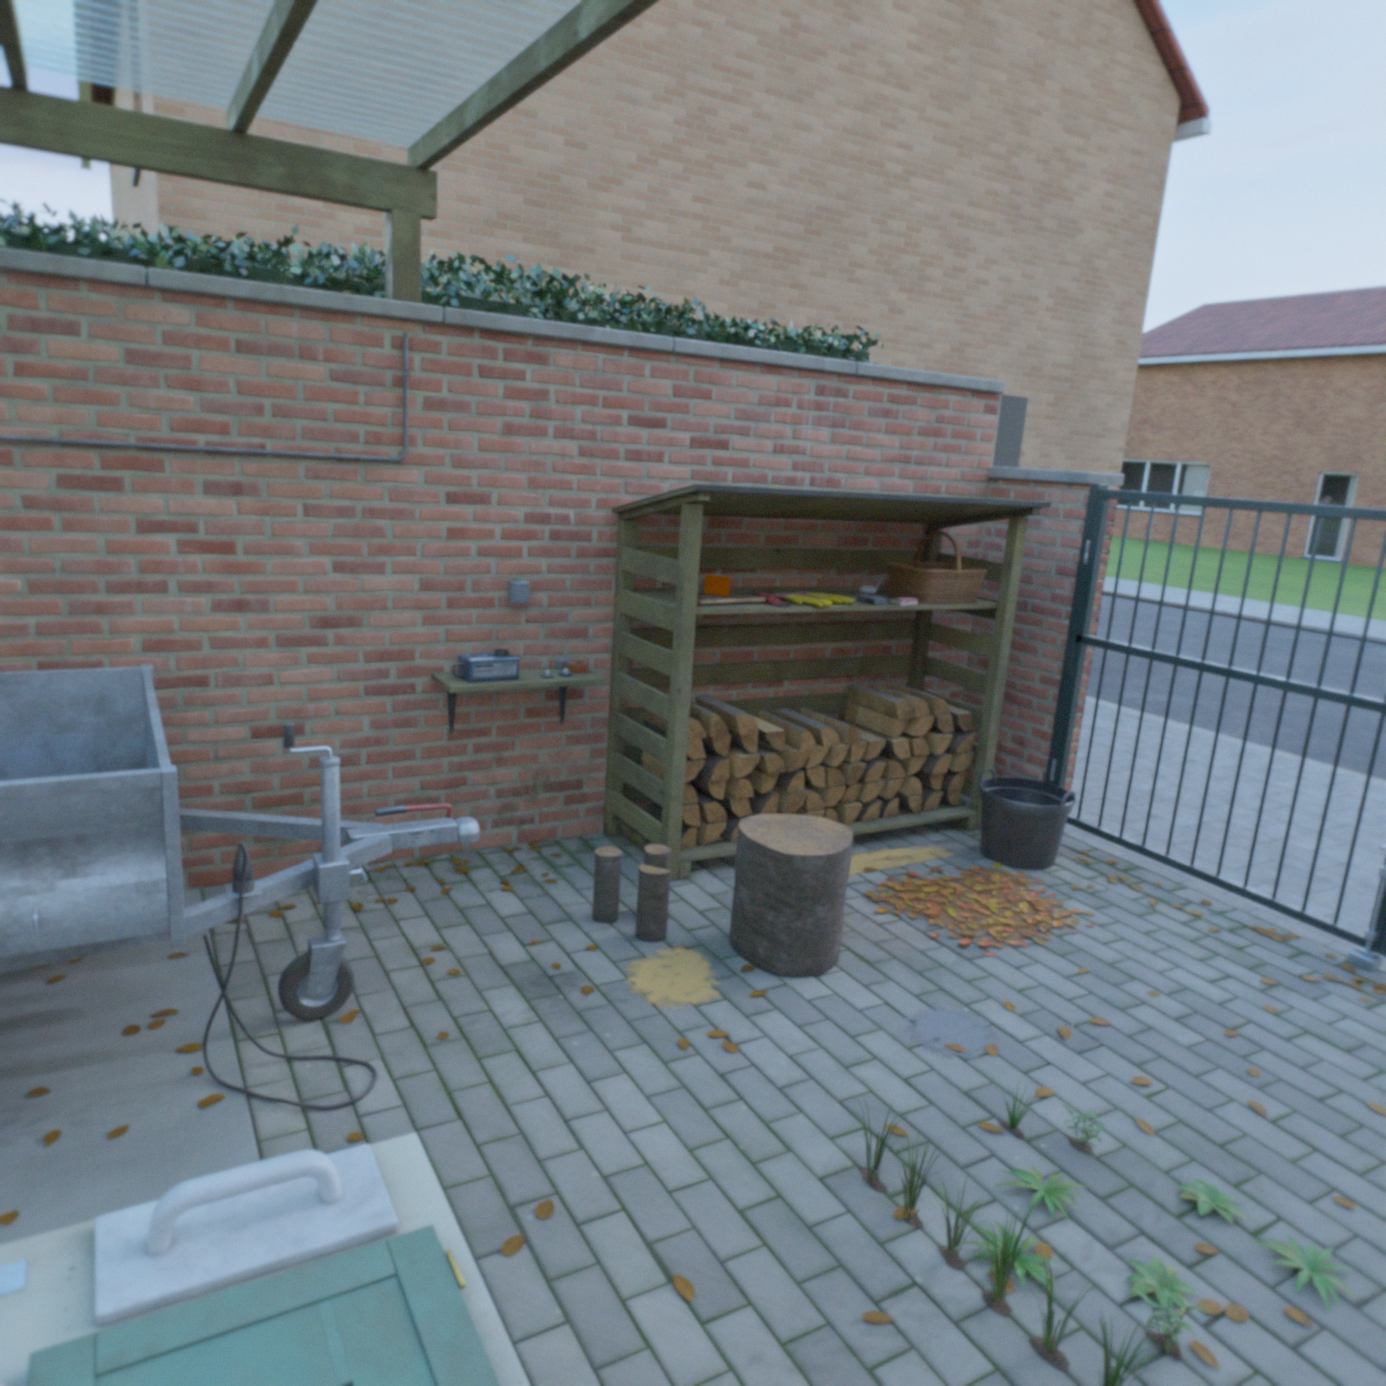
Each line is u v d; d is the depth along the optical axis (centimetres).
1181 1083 282.4
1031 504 429.1
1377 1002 335.4
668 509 376.6
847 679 487.1
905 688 467.5
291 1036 276.3
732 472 429.8
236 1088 251.2
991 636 508.1
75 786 213.0
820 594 422.4
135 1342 91.6
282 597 352.4
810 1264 209.5
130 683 309.7
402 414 357.7
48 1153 226.3
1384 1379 191.5
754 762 406.8
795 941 322.3
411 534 369.0
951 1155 246.0
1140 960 353.8
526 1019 291.7
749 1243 214.1
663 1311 195.6
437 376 360.9
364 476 356.6
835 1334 193.1
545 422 384.4
